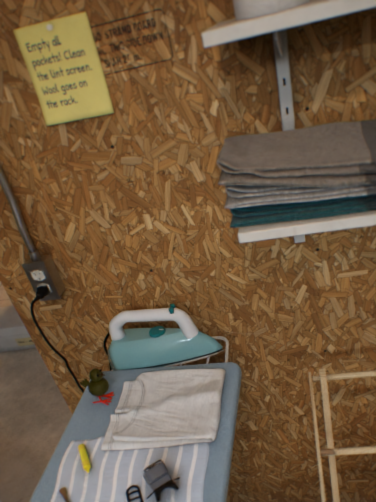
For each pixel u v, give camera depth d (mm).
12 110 967
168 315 1086
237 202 799
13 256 1191
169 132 951
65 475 903
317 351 1246
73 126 970
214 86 888
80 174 1032
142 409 996
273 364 1295
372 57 825
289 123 898
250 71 864
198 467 850
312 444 1477
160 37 851
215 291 1173
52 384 2674
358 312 1153
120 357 1138
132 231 1101
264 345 1258
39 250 1169
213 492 802
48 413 2470
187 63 870
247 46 841
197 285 1169
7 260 1201
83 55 885
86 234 1123
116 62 886
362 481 1557
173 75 886
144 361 1138
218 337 1201
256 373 1324
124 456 911
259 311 1192
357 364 1254
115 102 930
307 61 842
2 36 885
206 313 1219
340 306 1150
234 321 1222
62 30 863
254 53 846
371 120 843
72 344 1352
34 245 1162
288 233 799
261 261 1103
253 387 1359
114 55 879
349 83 855
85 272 1191
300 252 1075
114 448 926
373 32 803
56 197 1074
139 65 883
